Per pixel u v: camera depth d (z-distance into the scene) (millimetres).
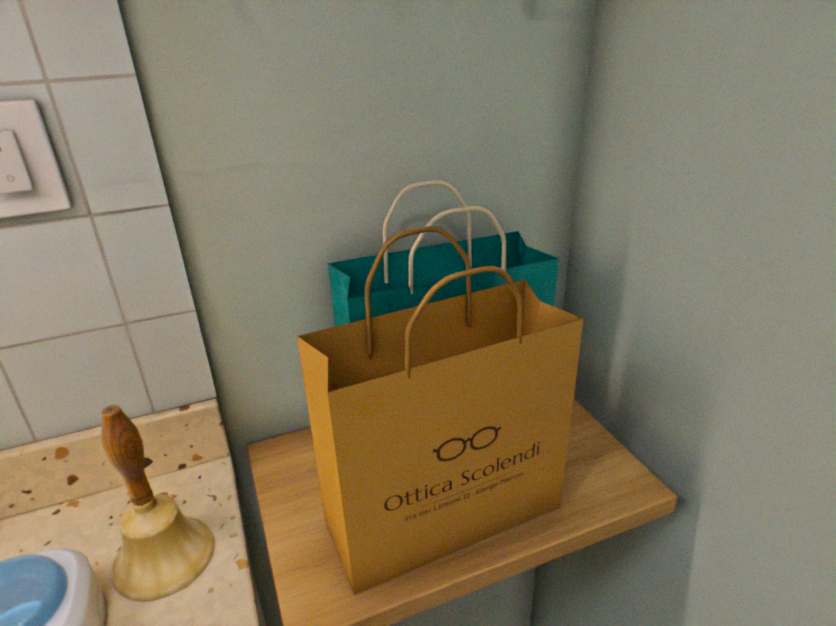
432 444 417
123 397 537
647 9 490
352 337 444
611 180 576
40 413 515
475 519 480
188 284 512
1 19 387
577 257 656
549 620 935
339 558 488
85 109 426
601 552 741
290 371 600
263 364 585
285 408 619
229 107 468
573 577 827
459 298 471
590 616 804
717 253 474
